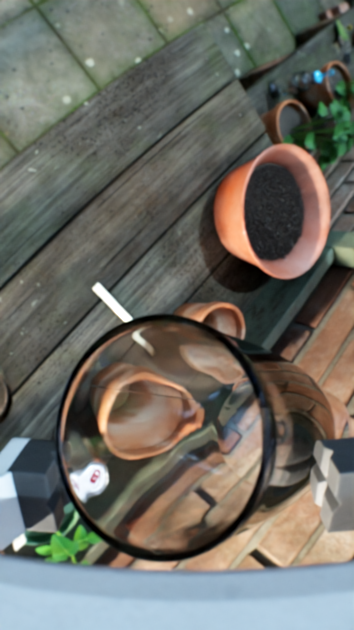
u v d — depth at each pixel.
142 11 1.341
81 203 0.557
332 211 0.957
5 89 1.153
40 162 0.514
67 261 0.562
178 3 1.413
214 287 0.717
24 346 0.548
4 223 0.504
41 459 0.084
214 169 0.672
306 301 0.801
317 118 1.311
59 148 0.524
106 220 0.583
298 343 0.724
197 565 0.523
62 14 1.189
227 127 0.671
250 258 0.651
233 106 0.670
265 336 0.693
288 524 0.492
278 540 0.483
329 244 0.763
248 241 0.610
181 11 1.429
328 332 0.700
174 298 0.674
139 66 0.561
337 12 1.815
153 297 0.651
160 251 0.643
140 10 1.336
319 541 0.449
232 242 0.663
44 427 0.586
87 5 1.226
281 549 0.471
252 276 0.765
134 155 0.587
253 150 0.712
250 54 1.656
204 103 0.646
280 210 0.685
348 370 0.612
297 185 0.706
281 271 0.672
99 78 1.315
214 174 0.673
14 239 0.515
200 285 0.707
